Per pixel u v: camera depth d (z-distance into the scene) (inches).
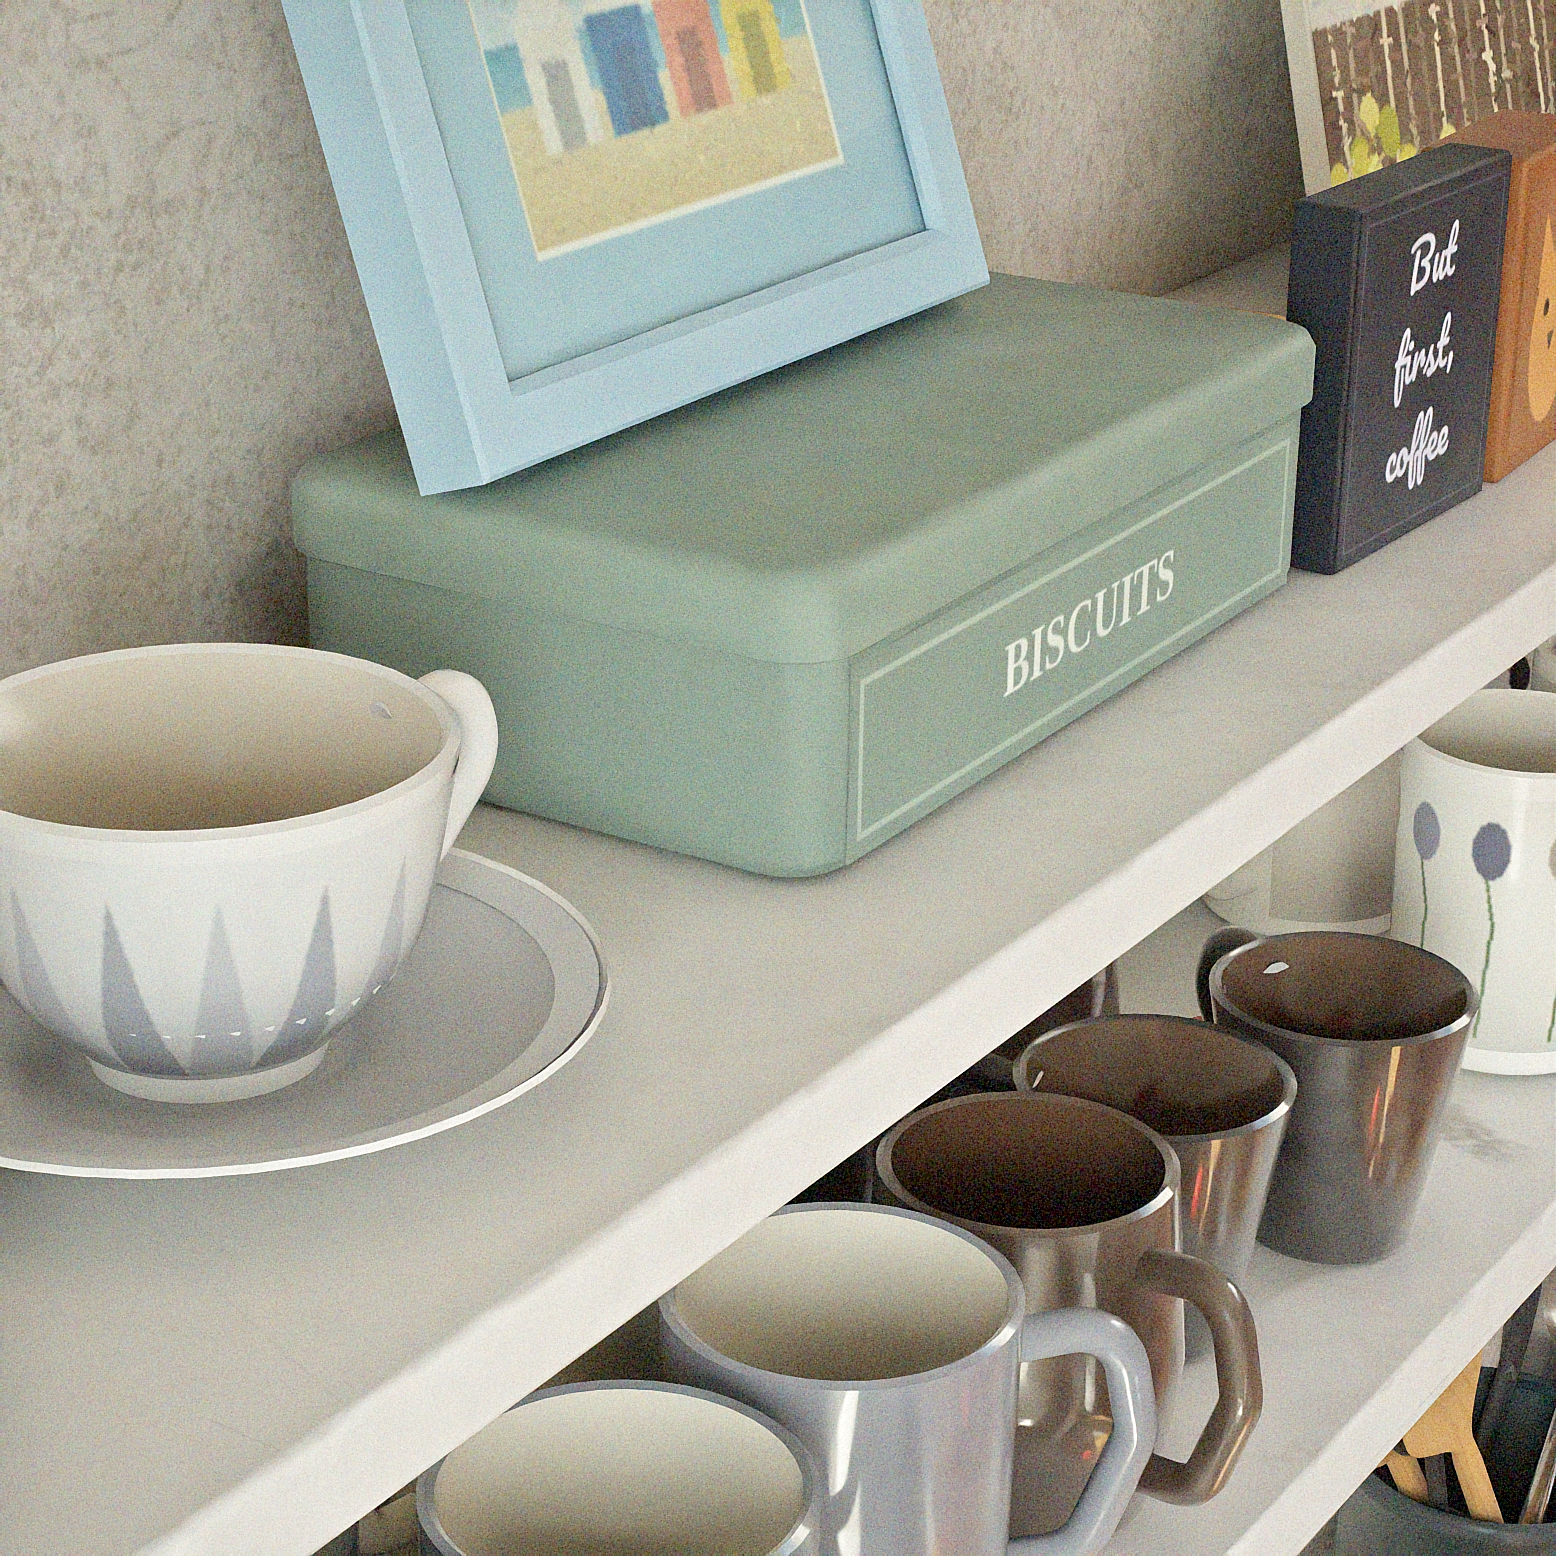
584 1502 28.85
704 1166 22.91
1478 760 43.24
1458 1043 36.78
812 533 26.83
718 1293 31.09
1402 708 31.78
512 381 27.65
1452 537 35.34
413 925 23.06
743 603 26.17
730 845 27.07
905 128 32.53
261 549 30.67
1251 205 46.31
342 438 31.29
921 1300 31.41
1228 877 44.83
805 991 25.31
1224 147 45.24
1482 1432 57.75
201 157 28.94
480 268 27.71
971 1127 33.87
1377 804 44.76
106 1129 22.49
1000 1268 30.40
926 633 27.46
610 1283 22.18
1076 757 29.63
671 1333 29.43
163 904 21.69
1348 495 33.96
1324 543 34.05
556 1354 21.82
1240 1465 34.20
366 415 31.51
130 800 24.64
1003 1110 33.86
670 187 29.79
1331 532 33.97
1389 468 34.62
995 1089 36.08
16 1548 18.77
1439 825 41.20
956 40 38.90
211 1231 21.97
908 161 32.78
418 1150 23.00
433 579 27.72
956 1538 29.54
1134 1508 33.03
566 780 27.75
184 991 22.07
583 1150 23.02
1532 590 34.07
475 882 25.49
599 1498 28.87
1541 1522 57.04
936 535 27.19
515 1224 22.10
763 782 26.71
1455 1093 41.64
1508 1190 39.43
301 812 24.72
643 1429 28.65
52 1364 20.50
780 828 26.79
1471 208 34.83
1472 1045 41.87
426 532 27.61
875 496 27.72
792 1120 23.74
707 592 26.31
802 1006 25.08
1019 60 40.20
